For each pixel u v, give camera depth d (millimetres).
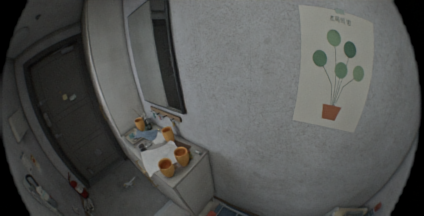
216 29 467
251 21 380
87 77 1169
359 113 255
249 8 358
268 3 314
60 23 505
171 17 554
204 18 469
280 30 341
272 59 404
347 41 210
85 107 1307
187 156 725
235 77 522
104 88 855
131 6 688
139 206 1151
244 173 771
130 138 1020
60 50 764
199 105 722
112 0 645
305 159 474
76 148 1182
